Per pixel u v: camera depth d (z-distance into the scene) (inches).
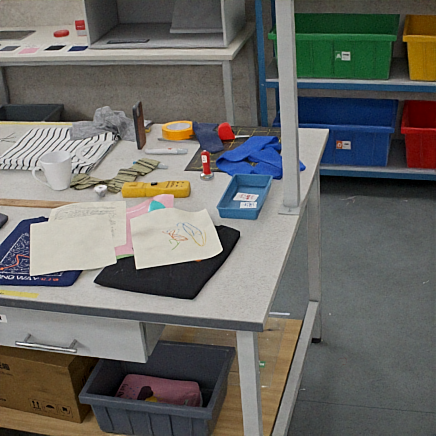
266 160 95.14
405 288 128.85
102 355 76.45
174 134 102.89
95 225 83.32
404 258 136.86
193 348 96.21
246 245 79.09
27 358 92.25
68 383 91.75
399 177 153.68
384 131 149.44
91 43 152.43
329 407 105.63
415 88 144.07
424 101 159.89
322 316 123.94
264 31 162.17
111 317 71.49
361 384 109.18
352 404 105.76
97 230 82.40
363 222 148.96
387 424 101.79
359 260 137.42
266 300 70.47
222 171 94.34
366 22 154.74
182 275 73.90
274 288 72.12
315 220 107.93
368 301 126.50
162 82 173.65
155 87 174.67
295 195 84.43
